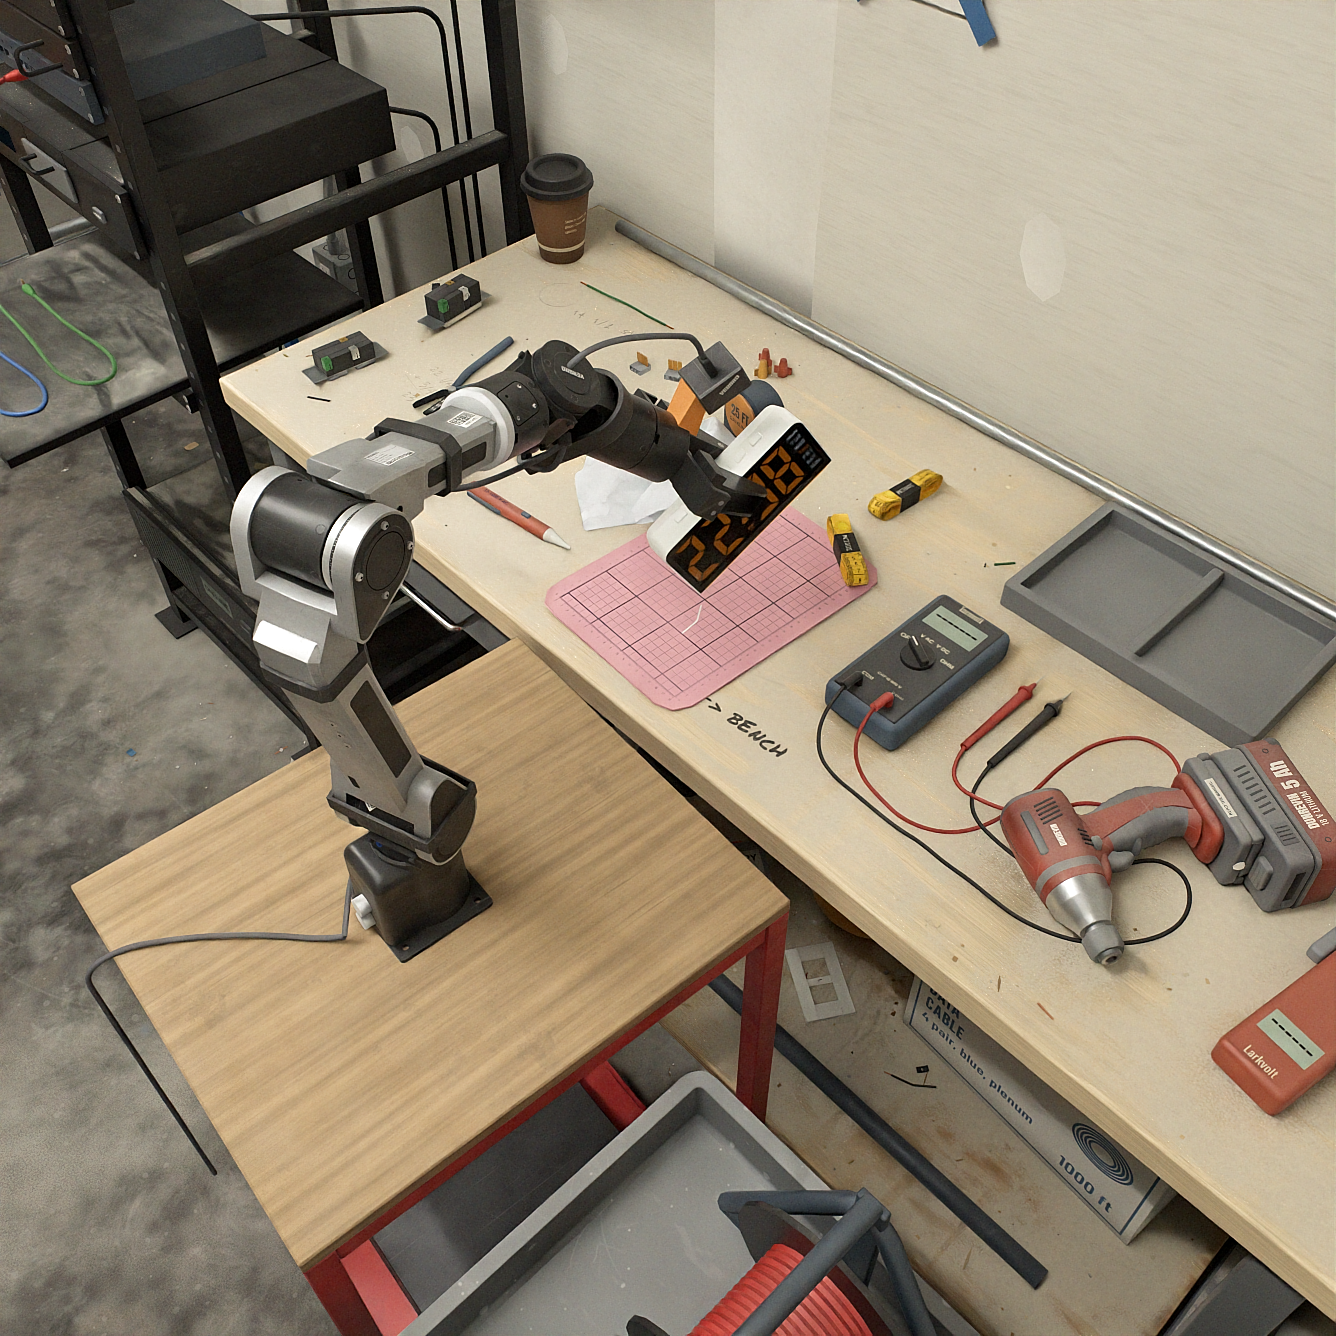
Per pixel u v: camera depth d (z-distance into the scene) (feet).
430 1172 3.106
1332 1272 2.951
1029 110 4.324
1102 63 4.053
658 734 4.029
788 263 5.541
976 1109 5.596
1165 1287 5.105
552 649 4.277
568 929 3.533
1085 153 4.255
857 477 4.865
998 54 4.302
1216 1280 5.178
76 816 7.469
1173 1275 5.135
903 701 3.953
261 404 5.192
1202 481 4.577
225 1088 3.232
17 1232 5.901
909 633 4.147
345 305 6.186
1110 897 3.458
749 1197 3.209
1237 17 3.688
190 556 7.263
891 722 3.906
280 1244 5.860
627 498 4.724
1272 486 4.382
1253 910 3.593
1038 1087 5.172
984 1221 5.192
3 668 8.253
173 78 5.065
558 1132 5.361
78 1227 5.915
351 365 5.310
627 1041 3.430
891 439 5.020
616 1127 5.714
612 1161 3.329
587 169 5.735
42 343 5.983
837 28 4.725
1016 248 4.647
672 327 5.534
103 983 6.748
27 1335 5.609
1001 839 3.757
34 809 7.504
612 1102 5.791
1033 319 4.752
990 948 3.517
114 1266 5.799
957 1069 5.658
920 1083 5.677
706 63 5.293
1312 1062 3.180
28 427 5.556
